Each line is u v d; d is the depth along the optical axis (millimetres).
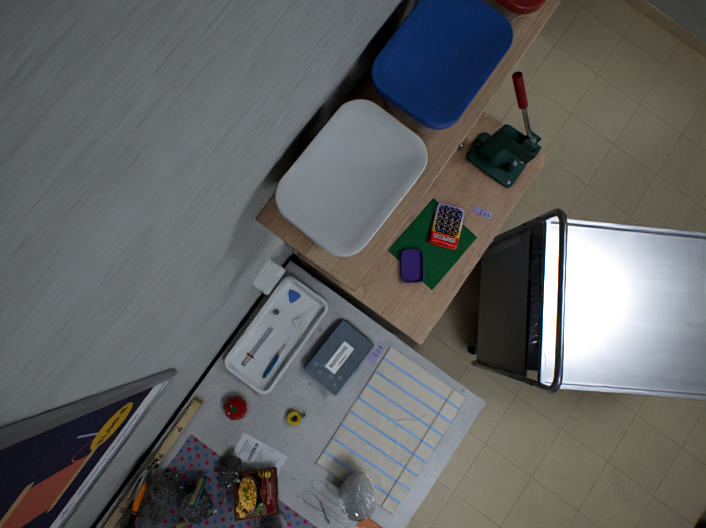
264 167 723
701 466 2356
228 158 577
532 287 2135
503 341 1805
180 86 391
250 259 1039
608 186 2491
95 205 391
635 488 2330
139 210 462
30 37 243
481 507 2288
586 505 2311
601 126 2526
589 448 2341
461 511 2282
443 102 761
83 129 322
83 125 319
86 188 366
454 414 1442
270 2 432
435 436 1432
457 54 771
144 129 385
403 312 1471
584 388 1465
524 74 2538
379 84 757
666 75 2575
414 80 763
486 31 778
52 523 908
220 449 1403
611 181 2495
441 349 2361
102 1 269
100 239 432
